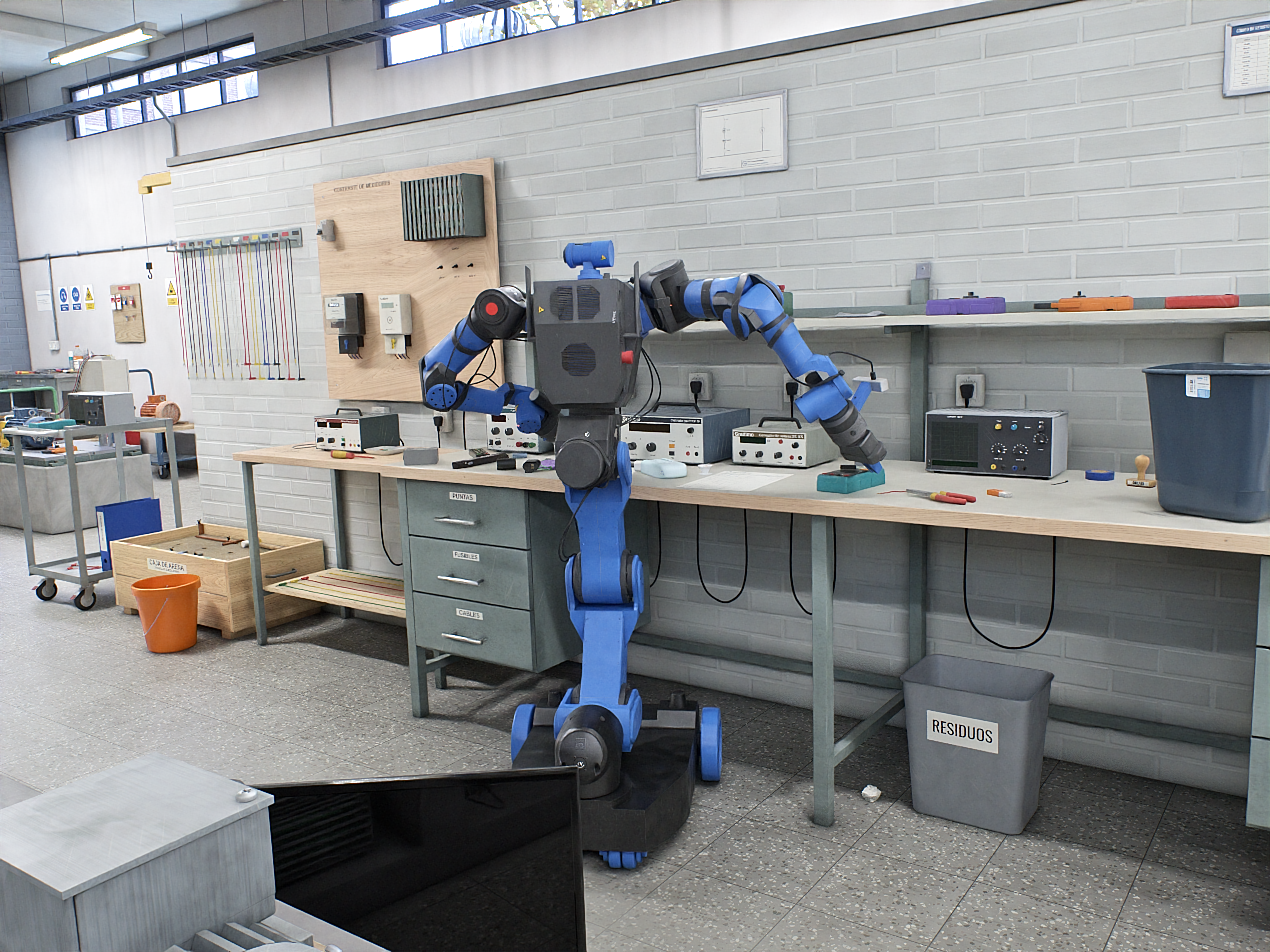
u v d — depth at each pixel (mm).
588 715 2557
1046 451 2699
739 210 3398
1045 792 2865
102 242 10272
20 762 3293
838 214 3211
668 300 2576
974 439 2799
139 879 495
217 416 5160
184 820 526
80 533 4950
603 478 2613
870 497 2558
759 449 3091
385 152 4261
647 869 2539
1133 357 2801
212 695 3833
